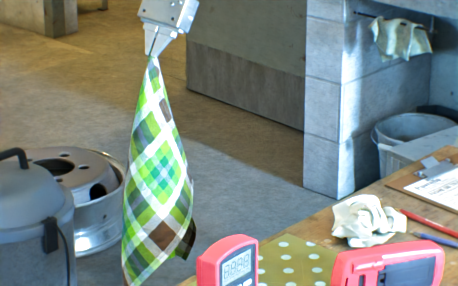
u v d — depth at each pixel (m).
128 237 2.159
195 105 4.810
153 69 2.067
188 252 2.268
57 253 3.079
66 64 5.280
